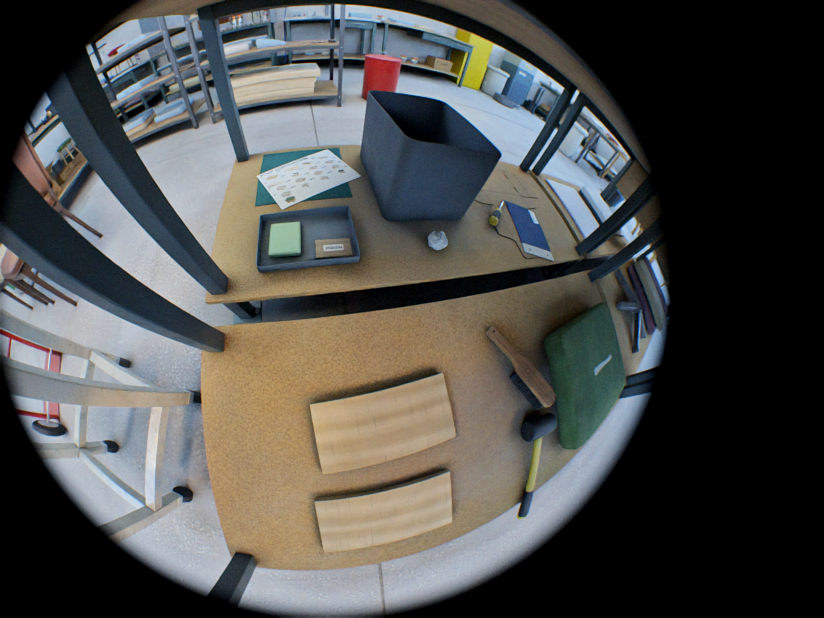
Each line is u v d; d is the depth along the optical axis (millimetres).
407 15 1719
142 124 1222
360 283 511
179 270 772
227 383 403
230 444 343
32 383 82
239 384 404
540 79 2083
